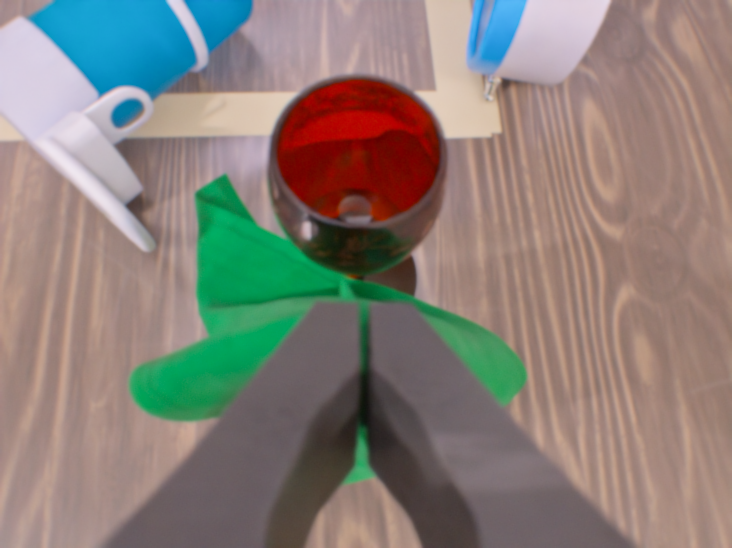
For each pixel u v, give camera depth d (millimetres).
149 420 252
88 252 276
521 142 308
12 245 276
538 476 70
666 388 267
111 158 240
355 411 93
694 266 289
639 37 336
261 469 70
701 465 256
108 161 240
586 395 264
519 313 276
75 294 269
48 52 234
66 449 246
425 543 85
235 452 72
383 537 241
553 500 67
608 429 260
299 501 78
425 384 85
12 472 242
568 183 301
